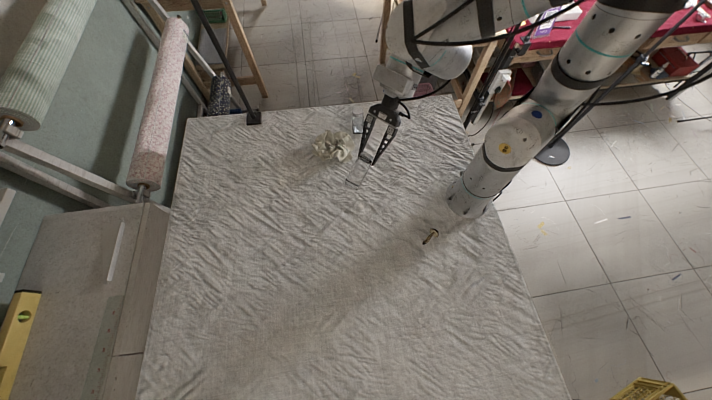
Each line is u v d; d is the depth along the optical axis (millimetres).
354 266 861
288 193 969
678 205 1988
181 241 883
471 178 804
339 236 903
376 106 746
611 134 2269
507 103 2399
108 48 1336
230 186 976
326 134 1054
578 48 482
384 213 944
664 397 1421
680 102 2449
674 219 1938
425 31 463
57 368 752
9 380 728
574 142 2223
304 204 952
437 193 984
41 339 781
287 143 1066
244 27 2775
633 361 1541
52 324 798
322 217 932
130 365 803
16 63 794
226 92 1879
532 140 575
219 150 1043
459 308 813
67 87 1097
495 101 2116
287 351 753
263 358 745
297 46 2666
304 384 721
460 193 890
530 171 2088
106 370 752
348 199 965
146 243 932
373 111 755
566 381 1490
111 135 1276
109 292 840
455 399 715
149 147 1159
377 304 813
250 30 2756
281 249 879
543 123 589
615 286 1722
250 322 783
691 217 1948
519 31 401
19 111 750
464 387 727
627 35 429
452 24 458
